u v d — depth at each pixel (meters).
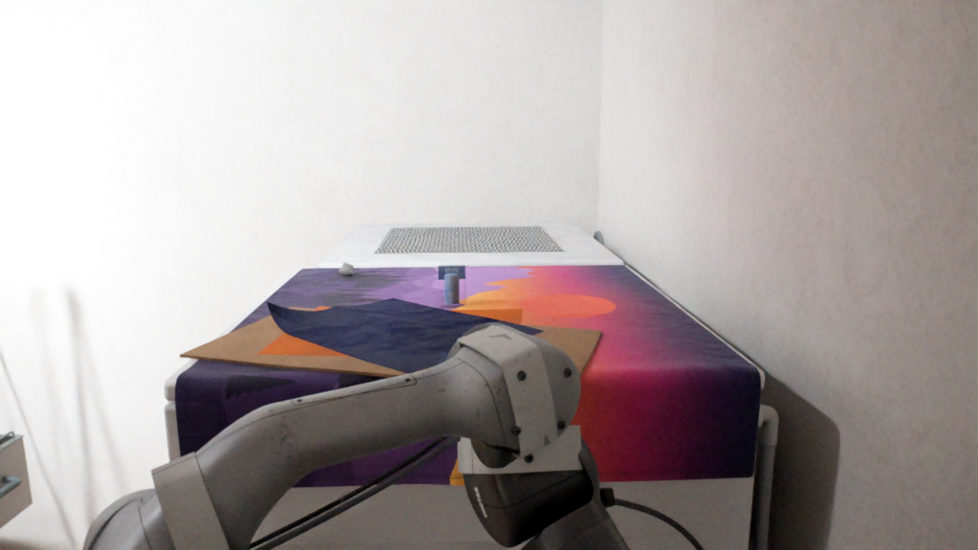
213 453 0.349
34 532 2.087
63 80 1.858
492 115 1.924
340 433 0.376
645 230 1.486
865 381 0.676
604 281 1.140
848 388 0.707
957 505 0.544
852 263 0.698
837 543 0.726
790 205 0.831
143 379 2.015
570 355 0.749
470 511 0.721
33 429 2.029
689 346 0.791
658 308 0.963
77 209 1.921
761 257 0.914
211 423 0.686
